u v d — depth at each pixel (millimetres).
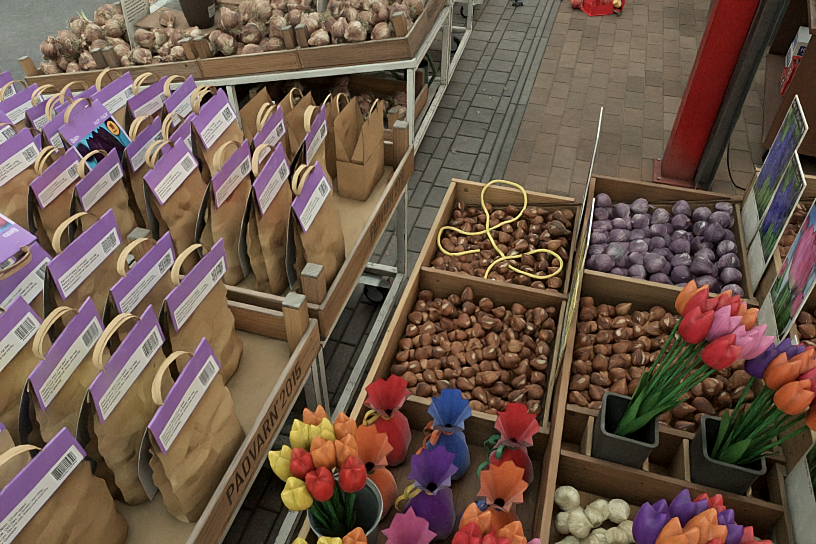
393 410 1264
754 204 1659
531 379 1476
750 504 1119
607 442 1140
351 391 1926
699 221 1732
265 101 1914
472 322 1663
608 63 4035
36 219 1641
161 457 1007
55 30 4319
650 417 1121
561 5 4786
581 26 4484
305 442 982
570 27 4470
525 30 4427
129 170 1733
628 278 1541
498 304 1704
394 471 1373
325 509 1064
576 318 1436
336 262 1558
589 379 1393
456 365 1541
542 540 1057
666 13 4669
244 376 1398
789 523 1098
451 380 1512
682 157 2967
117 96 1989
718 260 1692
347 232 1778
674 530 729
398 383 1301
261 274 1549
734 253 1639
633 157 3211
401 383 1299
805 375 987
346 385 1942
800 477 1105
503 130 3406
